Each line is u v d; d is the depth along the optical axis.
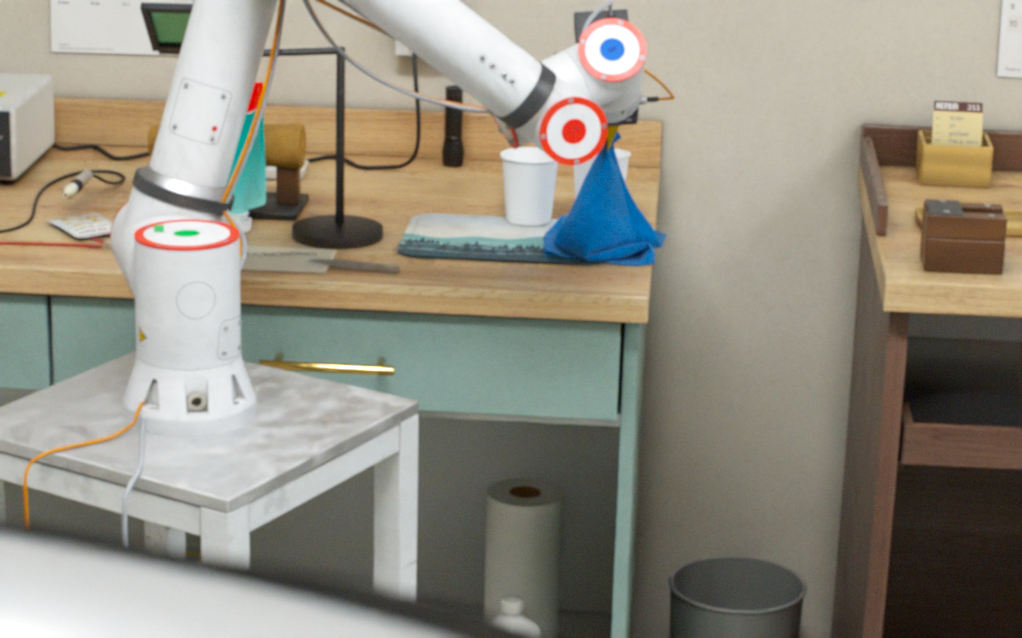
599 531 3.783
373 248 3.168
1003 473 3.694
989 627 3.772
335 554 3.834
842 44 3.531
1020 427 3.231
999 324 3.573
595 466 3.751
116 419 2.735
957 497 3.712
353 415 2.767
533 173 3.240
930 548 3.741
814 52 3.538
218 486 2.553
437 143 3.616
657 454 3.748
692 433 3.732
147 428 2.699
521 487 3.569
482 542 3.806
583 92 2.845
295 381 2.871
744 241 3.634
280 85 3.624
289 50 3.141
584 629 3.761
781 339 3.674
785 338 3.673
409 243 3.182
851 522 3.513
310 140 3.632
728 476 3.748
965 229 3.030
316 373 3.076
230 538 2.535
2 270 3.059
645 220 3.183
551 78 2.734
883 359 3.111
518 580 3.533
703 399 3.714
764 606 3.741
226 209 2.793
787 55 3.543
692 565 3.717
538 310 3.012
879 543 3.151
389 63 3.600
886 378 3.082
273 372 2.900
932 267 3.049
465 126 3.605
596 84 2.847
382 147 3.626
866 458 3.303
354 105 3.624
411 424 2.813
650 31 3.551
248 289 3.037
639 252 3.146
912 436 3.103
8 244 3.151
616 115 2.941
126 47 3.623
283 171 3.308
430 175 3.529
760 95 3.565
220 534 2.536
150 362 2.694
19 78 3.555
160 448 2.653
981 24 3.503
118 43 3.622
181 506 2.557
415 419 2.819
